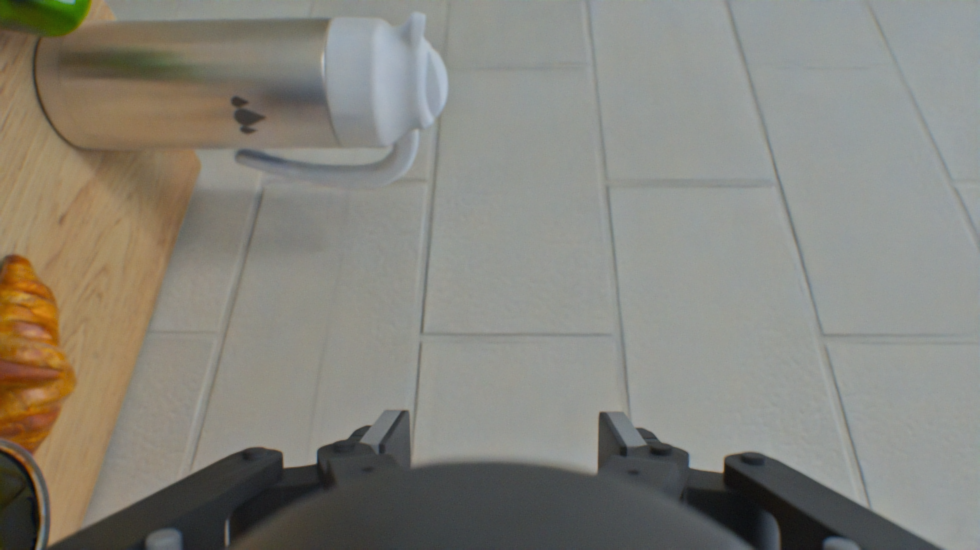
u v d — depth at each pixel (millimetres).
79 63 485
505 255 696
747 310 654
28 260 463
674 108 809
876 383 609
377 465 116
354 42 482
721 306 657
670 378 617
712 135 783
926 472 563
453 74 851
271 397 616
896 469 565
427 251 701
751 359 625
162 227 673
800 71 840
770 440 582
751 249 693
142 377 629
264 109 491
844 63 847
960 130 779
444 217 725
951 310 648
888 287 664
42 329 444
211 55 482
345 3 937
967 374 611
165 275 692
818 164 755
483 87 836
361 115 494
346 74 480
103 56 485
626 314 655
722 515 130
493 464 55
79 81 486
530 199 736
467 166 765
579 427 593
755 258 687
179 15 932
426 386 618
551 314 657
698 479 137
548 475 53
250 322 660
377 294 674
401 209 733
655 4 920
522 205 732
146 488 572
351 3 937
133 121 501
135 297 624
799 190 735
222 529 116
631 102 816
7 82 463
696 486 133
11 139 467
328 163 772
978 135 774
